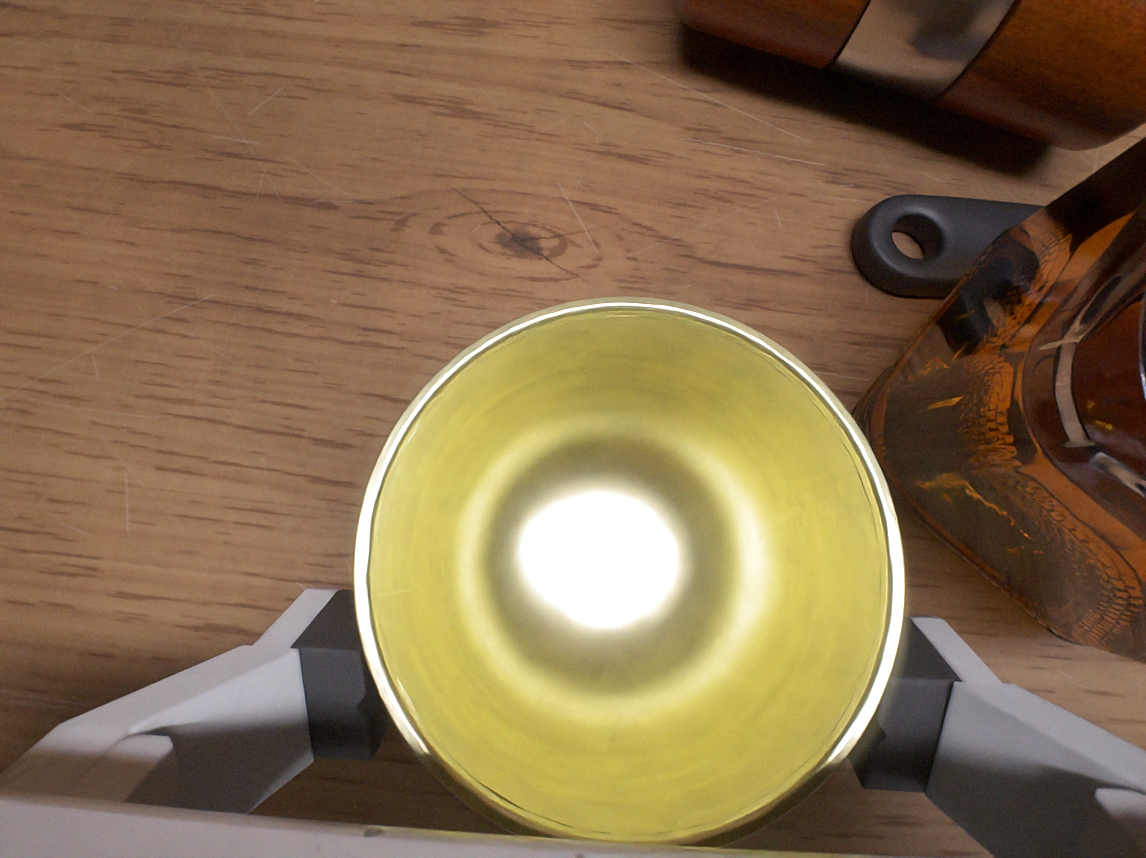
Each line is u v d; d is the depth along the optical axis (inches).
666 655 4.34
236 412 4.96
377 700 3.23
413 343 5.17
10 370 4.96
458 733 3.01
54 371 4.97
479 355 3.07
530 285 5.35
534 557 4.59
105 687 4.41
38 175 5.41
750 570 4.30
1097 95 4.70
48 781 2.08
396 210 5.47
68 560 4.62
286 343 5.12
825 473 3.41
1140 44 4.32
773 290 5.45
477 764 2.84
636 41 6.06
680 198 5.64
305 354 5.11
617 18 6.12
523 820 2.56
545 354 3.55
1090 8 4.26
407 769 4.38
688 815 2.77
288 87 5.75
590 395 4.28
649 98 5.90
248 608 4.60
